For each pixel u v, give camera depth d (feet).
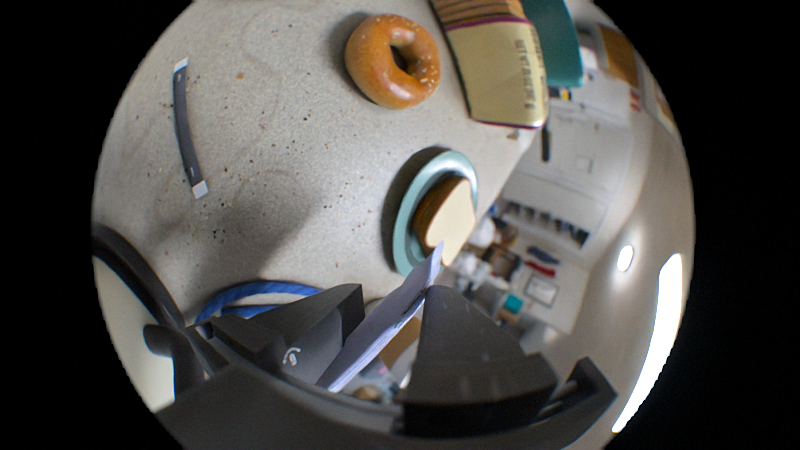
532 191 8.584
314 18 0.236
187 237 0.264
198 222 0.280
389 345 0.622
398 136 0.584
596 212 5.561
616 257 4.207
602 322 3.395
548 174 6.970
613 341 2.025
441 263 0.874
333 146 0.461
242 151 0.311
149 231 0.165
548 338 9.459
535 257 10.231
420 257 0.882
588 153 4.422
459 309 0.242
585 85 1.736
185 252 0.265
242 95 0.250
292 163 0.407
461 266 7.819
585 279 7.410
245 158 0.322
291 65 0.287
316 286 0.590
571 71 0.399
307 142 0.411
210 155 0.257
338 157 0.484
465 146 0.859
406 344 0.596
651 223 1.611
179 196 0.225
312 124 0.398
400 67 0.469
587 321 4.840
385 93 0.394
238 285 0.399
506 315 8.344
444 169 0.729
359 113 0.466
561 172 6.257
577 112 3.743
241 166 0.322
